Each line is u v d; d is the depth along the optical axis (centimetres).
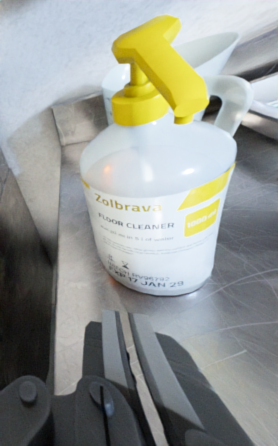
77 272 28.2
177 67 9.9
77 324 24.0
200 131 16.3
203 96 8.6
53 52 42.9
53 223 71.8
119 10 38.0
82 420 6.4
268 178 29.9
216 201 17.1
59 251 31.3
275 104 37.3
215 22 38.1
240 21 38.1
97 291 25.7
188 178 15.3
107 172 17.5
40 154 57.0
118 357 7.9
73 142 50.3
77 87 45.7
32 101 49.2
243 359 20.2
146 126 16.3
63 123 48.1
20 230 60.0
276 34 36.9
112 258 23.2
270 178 29.8
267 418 18.9
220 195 17.0
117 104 16.3
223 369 19.9
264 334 20.9
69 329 23.9
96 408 6.5
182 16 37.8
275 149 32.7
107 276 26.5
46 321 68.4
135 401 7.1
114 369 7.5
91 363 8.3
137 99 15.6
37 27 41.0
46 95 47.9
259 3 37.4
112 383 7.2
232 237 25.8
